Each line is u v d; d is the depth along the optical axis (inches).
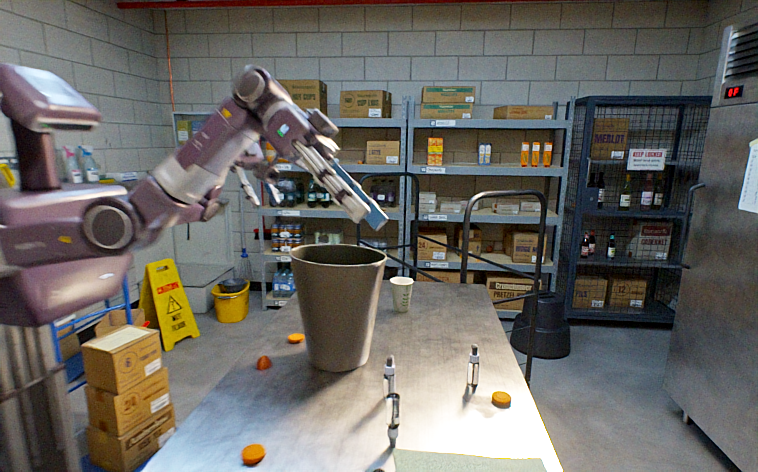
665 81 138.02
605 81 139.77
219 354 118.31
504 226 153.03
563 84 141.17
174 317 122.83
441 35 141.71
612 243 135.75
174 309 123.24
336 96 149.29
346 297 41.29
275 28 146.47
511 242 143.68
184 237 166.10
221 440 33.60
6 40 97.93
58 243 26.35
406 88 146.40
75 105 34.03
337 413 37.13
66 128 34.21
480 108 145.37
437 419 36.51
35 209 31.73
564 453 82.37
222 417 36.38
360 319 42.54
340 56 146.37
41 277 32.53
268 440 33.68
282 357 46.53
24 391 39.45
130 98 139.83
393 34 143.16
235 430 34.78
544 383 106.24
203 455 31.98
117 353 71.38
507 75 142.26
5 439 38.36
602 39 137.18
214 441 33.48
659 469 78.64
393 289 58.69
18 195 32.11
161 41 151.28
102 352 71.55
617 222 148.83
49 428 42.23
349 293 41.19
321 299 41.75
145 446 78.07
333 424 35.69
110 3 129.56
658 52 136.39
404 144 132.09
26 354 39.68
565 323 122.67
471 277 140.73
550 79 141.21
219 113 26.06
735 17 120.07
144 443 77.79
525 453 32.66
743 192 71.57
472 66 142.79
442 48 142.52
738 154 73.06
